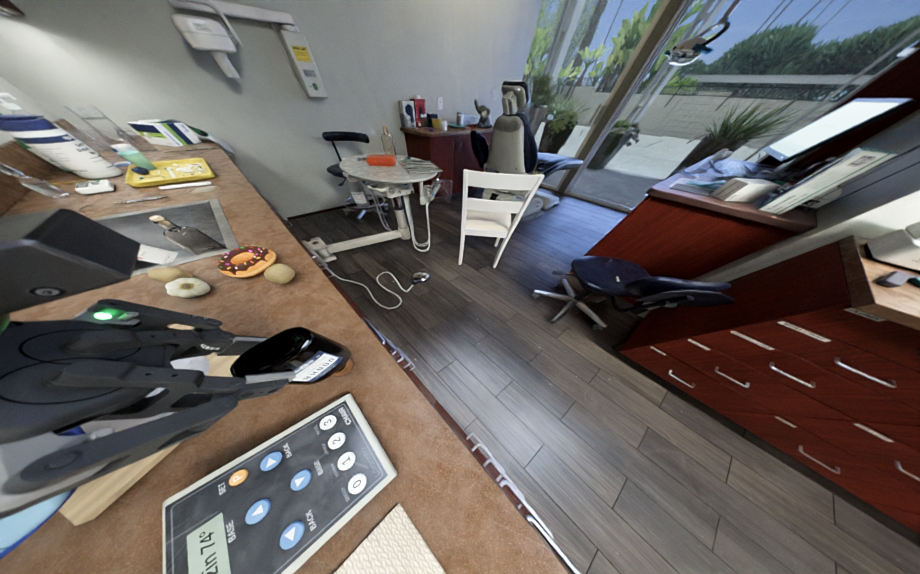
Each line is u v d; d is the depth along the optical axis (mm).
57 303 335
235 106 1389
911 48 1002
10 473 64
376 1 1400
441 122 2099
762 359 652
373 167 1118
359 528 177
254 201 638
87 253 65
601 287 928
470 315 1326
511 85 1214
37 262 57
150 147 1056
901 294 453
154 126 1006
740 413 818
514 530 179
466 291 1482
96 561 161
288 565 147
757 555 665
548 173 1884
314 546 156
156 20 1042
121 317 123
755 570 643
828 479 804
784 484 791
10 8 791
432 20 1632
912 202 564
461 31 1792
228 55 1231
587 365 1110
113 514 178
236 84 1325
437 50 1794
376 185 1077
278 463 187
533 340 1210
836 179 678
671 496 756
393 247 1850
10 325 89
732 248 926
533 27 2110
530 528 180
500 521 183
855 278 513
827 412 620
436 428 231
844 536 701
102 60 1039
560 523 699
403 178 1004
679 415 950
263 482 177
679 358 854
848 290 499
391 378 268
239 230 514
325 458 196
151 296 353
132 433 83
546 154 2055
